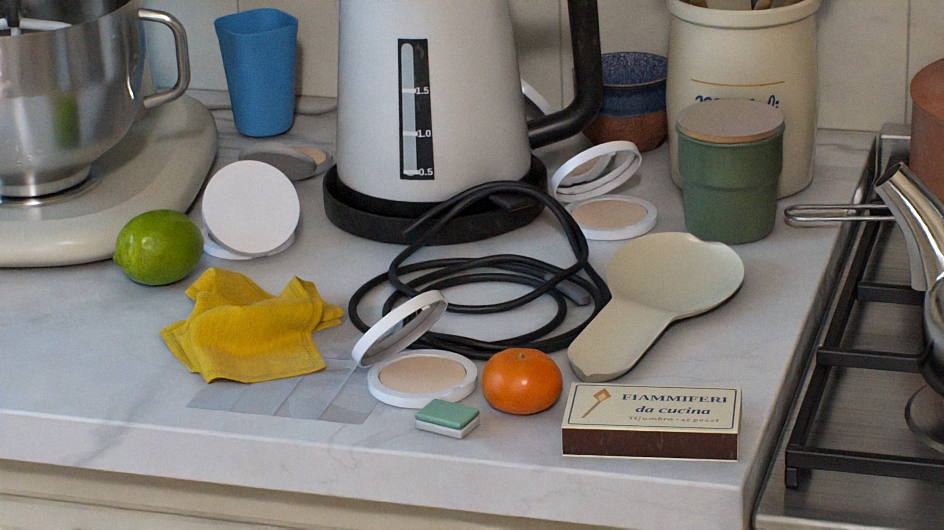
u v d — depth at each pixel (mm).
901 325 1766
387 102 1834
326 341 1707
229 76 2071
